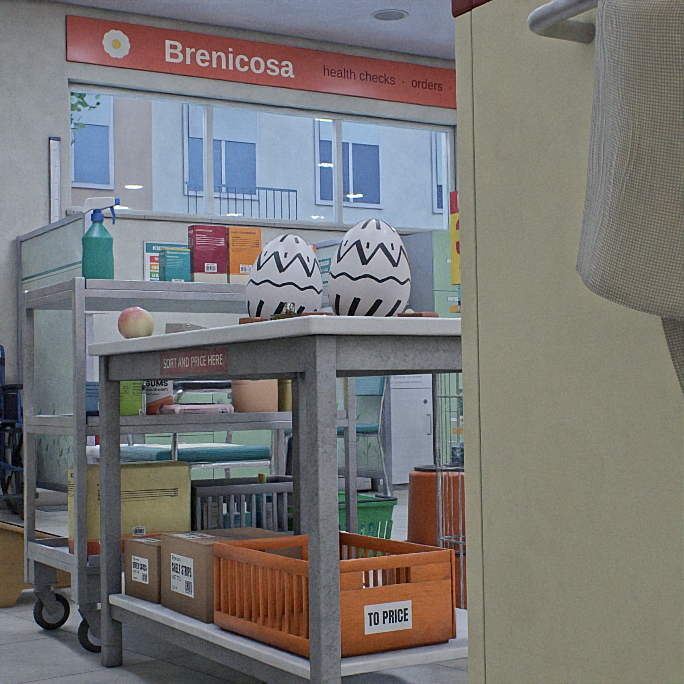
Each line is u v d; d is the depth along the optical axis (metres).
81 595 3.058
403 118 8.800
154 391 3.375
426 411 8.238
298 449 3.221
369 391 7.035
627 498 0.711
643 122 0.573
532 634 0.783
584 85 0.744
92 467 3.162
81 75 7.571
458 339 2.245
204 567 2.549
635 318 0.707
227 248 3.387
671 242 0.575
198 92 7.960
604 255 0.600
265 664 2.257
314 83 8.378
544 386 0.774
